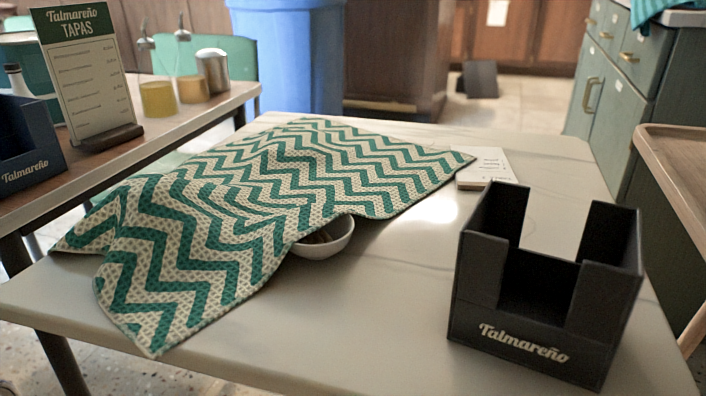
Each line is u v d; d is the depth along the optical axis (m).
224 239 0.455
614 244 0.349
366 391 0.317
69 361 0.694
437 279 0.426
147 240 0.427
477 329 0.338
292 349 0.352
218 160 0.678
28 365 1.270
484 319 0.331
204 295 0.405
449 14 3.029
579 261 0.369
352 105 2.844
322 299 0.403
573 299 0.290
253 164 0.648
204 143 2.786
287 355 0.346
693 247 1.185
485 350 0.344
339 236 0.474
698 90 1.019
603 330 0.289
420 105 2.882
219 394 1.177
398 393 0.315
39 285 0.425
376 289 0.414
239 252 0.444
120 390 1.192
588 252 0.362
